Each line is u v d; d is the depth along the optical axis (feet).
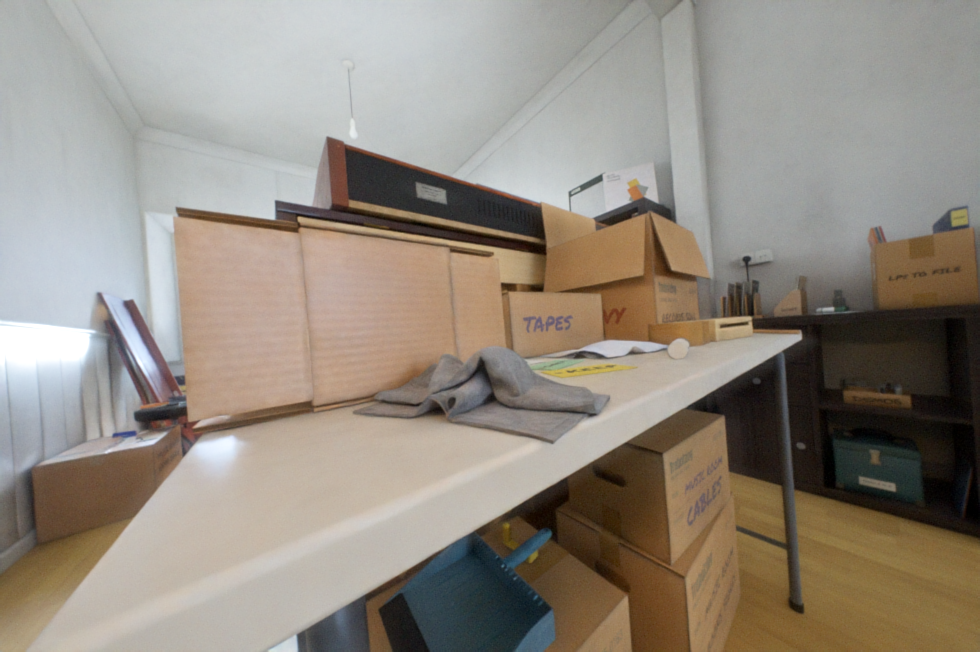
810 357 3.985
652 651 1.989
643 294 2.437
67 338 5.291
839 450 3.919
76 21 6.018
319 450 0.506
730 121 5.513
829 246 4.642
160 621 0.214
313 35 6.716
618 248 2.514
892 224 4.166
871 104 4.245
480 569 1.977
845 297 4.545
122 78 7.390
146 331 7.674
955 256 3.144
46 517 4.292
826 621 2.393
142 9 5.966
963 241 3.104
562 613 1.642
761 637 2.312
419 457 0.444
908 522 3.394
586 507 2.433
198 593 0.229
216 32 6.498
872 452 3.677
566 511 2.548
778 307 4.598
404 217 2.420
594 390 0.807
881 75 4.163
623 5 6.583
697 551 2.005
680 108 5.844
